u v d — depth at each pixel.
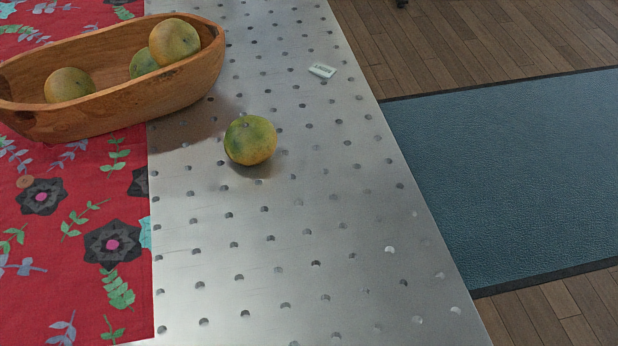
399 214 0.722
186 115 0.865
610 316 1.503
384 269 0.664
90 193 0.753
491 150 1.959
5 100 0.813
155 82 0.761
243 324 0.616
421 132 2.028
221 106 0.879
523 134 2.015
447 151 1.958
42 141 0.807
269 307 0.630
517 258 1.638
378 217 0.723
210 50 0.790
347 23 2.564
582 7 2.663
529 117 2.080
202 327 0.614
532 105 2.130
